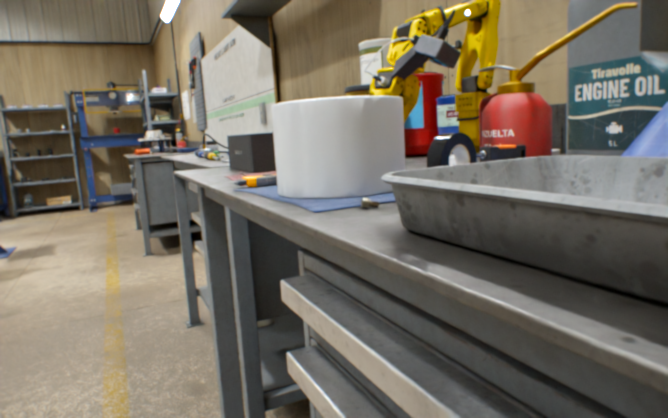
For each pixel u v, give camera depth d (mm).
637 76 634
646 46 631
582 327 166
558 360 236
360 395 432
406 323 355
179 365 2105
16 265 4137
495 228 244
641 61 628
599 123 691
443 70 1323
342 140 498
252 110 2929
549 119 631
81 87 7639
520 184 395
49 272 3831
